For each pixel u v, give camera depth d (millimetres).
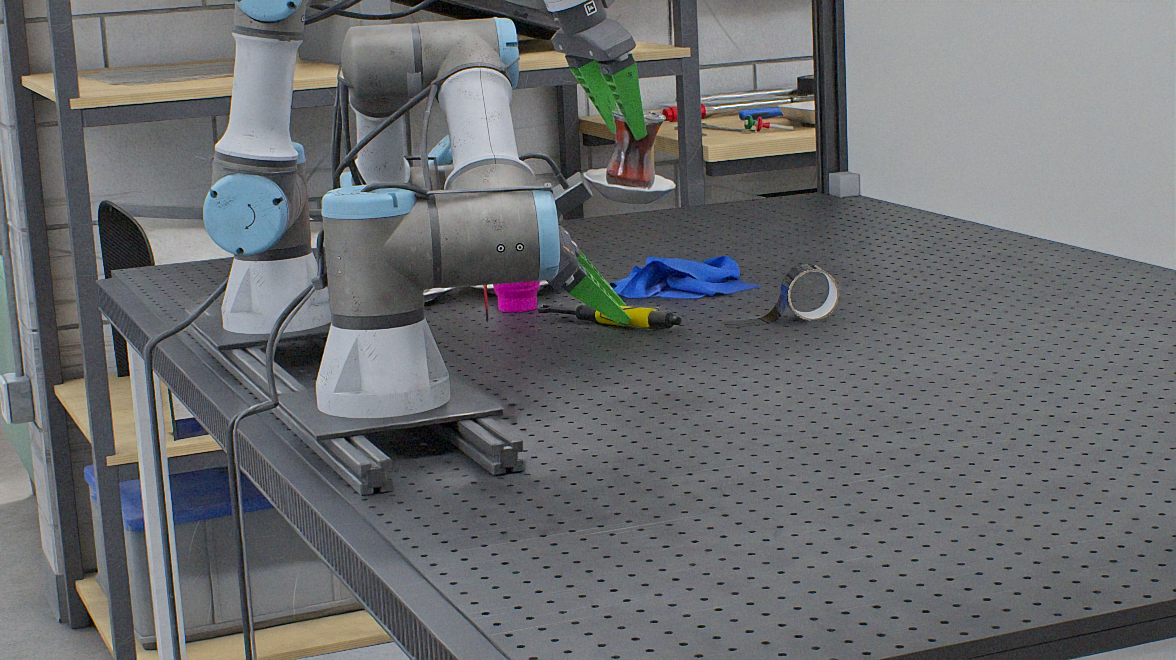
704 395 2097
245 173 2183
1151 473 1748
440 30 2085
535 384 2182
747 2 4485
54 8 3291
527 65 3616
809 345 2299
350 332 1932
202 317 2445
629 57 2178
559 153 4378
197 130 4074
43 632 4088
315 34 3806
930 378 2120
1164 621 1447
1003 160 2961
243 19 2175
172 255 3488
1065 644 1419
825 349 2275
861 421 1965
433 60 2076
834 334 2348
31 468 4505
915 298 2526
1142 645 1457
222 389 2245
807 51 4562
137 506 3696
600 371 2226
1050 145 2845
